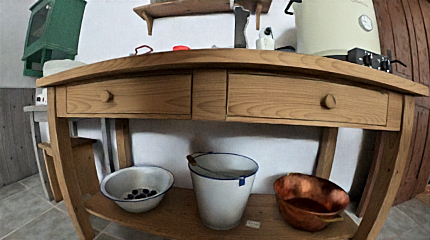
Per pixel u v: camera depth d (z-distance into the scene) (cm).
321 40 41.9
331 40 39.1
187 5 73.8
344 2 33.0
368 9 30.9
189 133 94.4
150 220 57.2
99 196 67.0
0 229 29.8
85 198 86.9
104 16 89.5
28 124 90.3
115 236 62.0
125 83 37.4
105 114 39.5
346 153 84.3
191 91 36.0
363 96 30.6
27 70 75.0
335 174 87.2
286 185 76.5
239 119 35.4
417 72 52.5
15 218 42.7
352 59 34.4
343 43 36.6
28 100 88.5
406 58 52.7
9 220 38.7
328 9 37.1
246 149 91.8
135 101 37.8
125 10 87.2
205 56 29.9
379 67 31.4
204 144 94.3
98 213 54.5
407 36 50.5
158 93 36.7
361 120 31.5
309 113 33.3
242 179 48.3
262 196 79.9
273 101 34.0
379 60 31.1
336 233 45.2
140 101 37.6
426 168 64.8
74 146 72.0
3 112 63.4
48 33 64.7
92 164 88.3
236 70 33.9
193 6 75.1
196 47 86.5
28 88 86.8
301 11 47.5
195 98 35.9
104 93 35.2
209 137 93.3
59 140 44.5
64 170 46.3
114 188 68.5
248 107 34.8
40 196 71.5
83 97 39.9
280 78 33.0
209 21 83.2
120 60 32.1
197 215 63.8
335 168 86.6
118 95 38.1
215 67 34.2
